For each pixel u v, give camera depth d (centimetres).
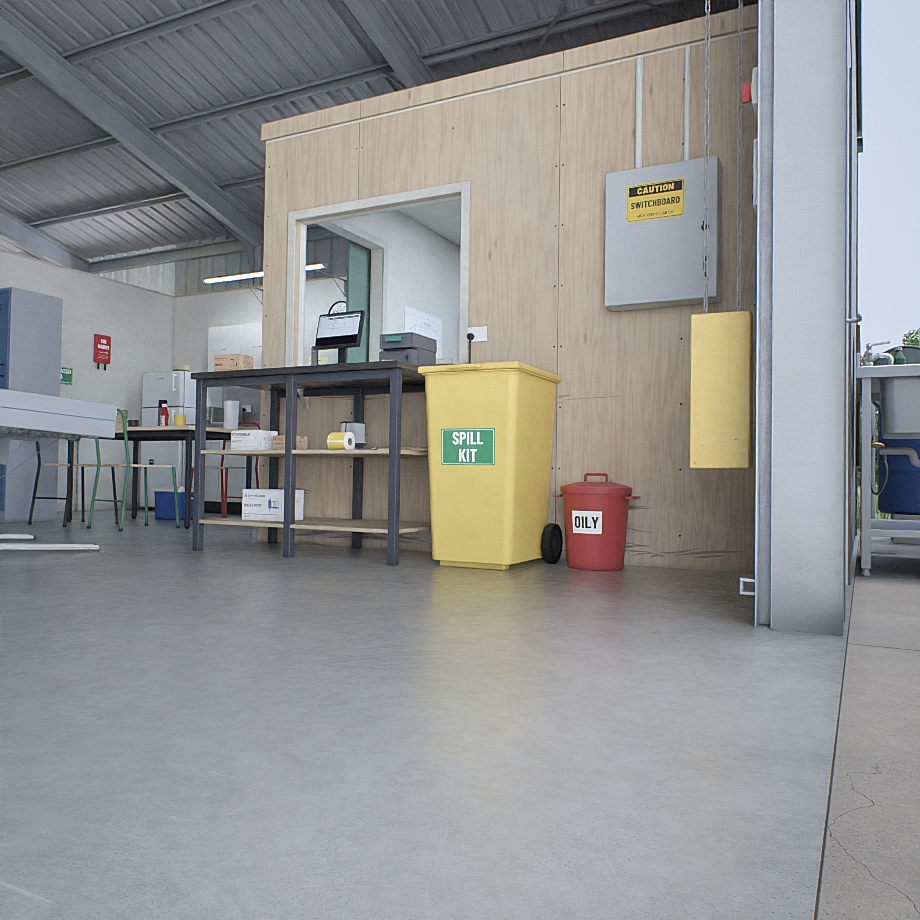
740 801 99.1
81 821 90.6
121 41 619.7
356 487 434.6
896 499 533.3
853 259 467.0
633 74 376.2
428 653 179.3
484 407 340.6
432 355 391.2
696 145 361.9
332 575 316.2
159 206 864.5
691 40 362.3
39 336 624.1
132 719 128.2
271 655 175.0
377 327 577.9
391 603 248.9
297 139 467.7
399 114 435.6
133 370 855.1
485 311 408.3
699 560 356.0
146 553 391.0
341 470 446.5
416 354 377.3
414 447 392.9
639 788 102.7
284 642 188.7
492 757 113.3
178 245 941.4
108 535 498.0
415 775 106.0
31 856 82.2
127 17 600.1
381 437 435.0
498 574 327.8
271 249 474.3
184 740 118.5
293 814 93.3
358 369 363.9
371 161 443.2
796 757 115.2
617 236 364.0
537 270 395.8
